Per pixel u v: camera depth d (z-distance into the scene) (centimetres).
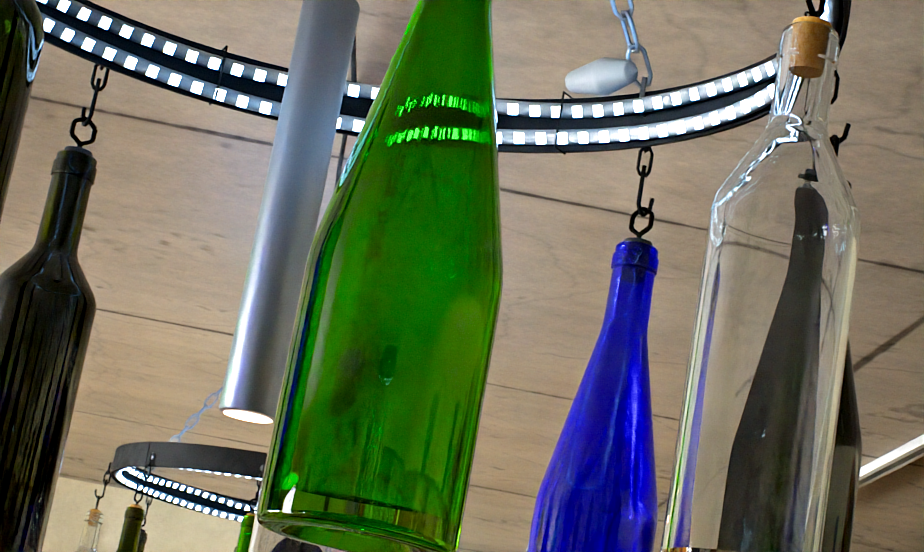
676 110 142.7
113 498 640.9
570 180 267.6
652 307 321.9
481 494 530.4
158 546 638.6
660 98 142.5
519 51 226.7
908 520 461.3
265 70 151.9
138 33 148.0
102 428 533.1
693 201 267.2
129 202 315.3
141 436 534.7
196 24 236.0
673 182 261.1
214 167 289.6
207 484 599.9
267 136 271.7
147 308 385.4
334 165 279.0
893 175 244.5
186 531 640.6
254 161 283.5
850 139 235.4
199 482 598.8
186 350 417.0
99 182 307.3
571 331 345.9
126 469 355.0
